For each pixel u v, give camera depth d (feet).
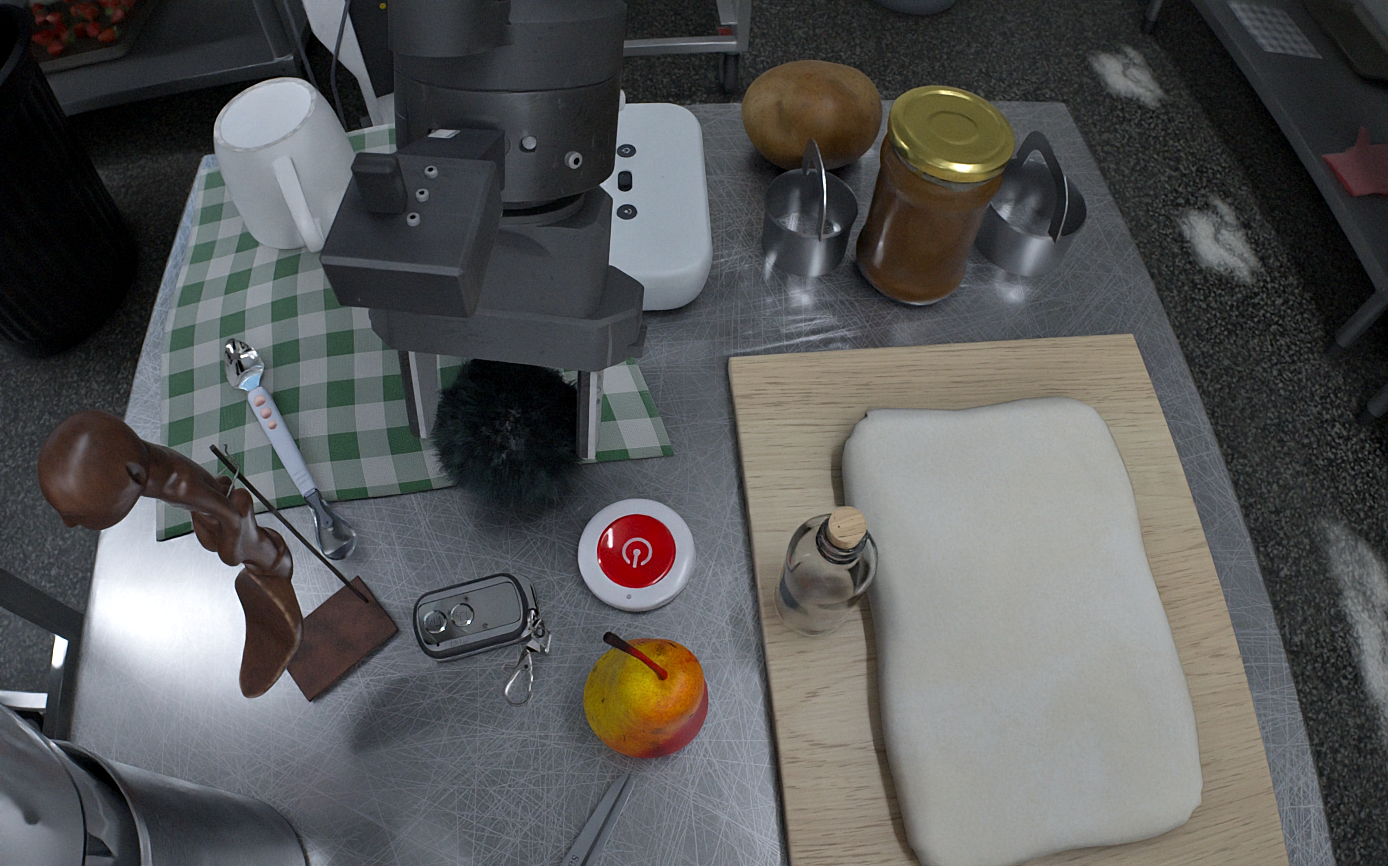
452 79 0.908
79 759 0.866
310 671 1.330
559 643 1.380
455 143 0.864
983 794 1.150
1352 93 5.366
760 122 1.792
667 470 1.537
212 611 1.387
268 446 1.545
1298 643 4.110
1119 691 1.220
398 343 1.173
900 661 1.258
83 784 0.932
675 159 1.709
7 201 3.988
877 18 6.721
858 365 1.604
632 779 1.249
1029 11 6.888
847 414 1.551
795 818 1.207
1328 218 5.766
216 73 5.213
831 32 6.599
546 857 1.208
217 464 1.523
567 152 0.990
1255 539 4.434
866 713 1.286
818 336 1.683
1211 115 6.299
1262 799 1.185
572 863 1.175
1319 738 3.832
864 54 6.462
